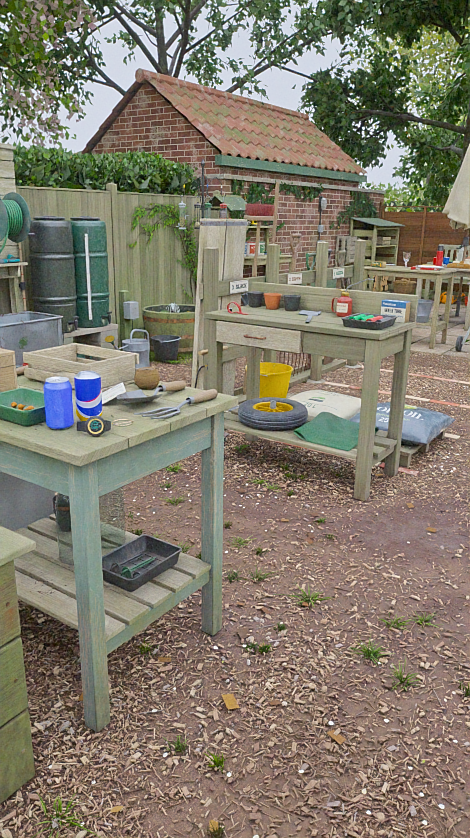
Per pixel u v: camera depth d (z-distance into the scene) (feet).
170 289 23.518
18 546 4.549
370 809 4.902
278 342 10.378
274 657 6.616
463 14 38.182
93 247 18.060
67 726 5.650
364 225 35.365
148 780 5.150
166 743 5.476
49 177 19.310
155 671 6.389
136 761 5.325
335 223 32.739
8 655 4.661
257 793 5.004
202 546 6.643
